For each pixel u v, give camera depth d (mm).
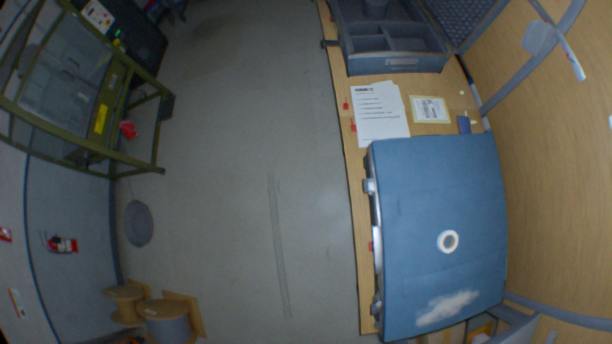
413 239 541
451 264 508
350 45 773
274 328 1220
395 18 915
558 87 283
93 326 707
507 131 640
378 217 603
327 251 1302
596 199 145
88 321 681
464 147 572
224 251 1371
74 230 953
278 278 1298
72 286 698
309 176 1410
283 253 1329
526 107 487
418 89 870
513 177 629
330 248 1304
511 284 554
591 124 157
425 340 824
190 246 1405
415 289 505
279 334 1206
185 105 1664
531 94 439
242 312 1266
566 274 225
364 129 860
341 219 1333
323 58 1586
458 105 833
